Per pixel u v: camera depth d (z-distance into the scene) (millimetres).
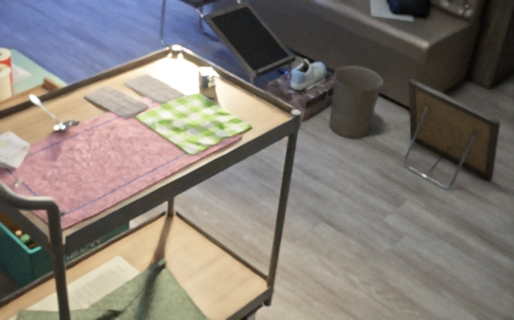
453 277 2553
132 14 4128
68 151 1580
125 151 1602
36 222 1384
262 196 2834
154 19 4099
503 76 3890
